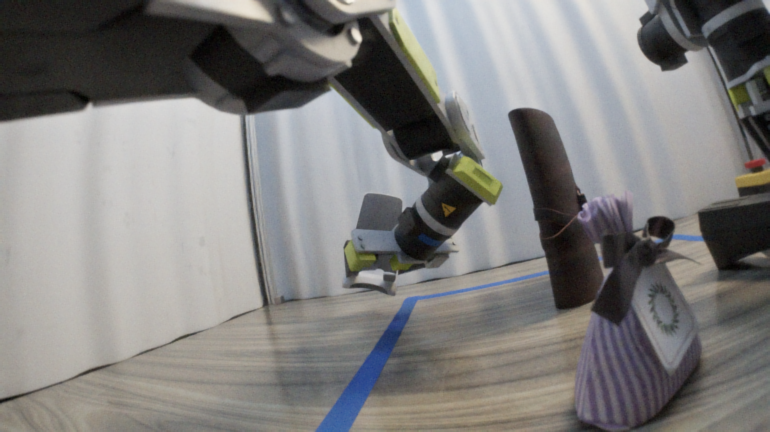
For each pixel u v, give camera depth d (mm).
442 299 441
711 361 113
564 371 164
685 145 522
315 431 157
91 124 365
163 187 495
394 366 240
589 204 152
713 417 81
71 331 275
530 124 305
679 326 114
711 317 151
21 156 257
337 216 695
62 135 316
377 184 680
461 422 144
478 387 177
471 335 273
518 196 602
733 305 150
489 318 307
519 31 646
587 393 115
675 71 538
